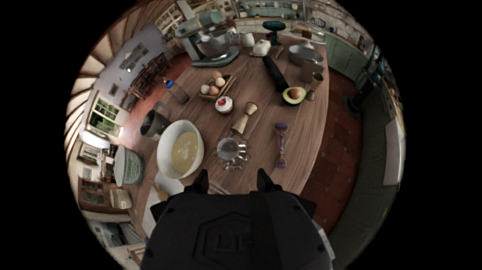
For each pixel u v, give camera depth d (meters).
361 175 0.565
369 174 0.418
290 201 0.058
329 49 0.878
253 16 1.258
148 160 0.443
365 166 0.543
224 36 0.360
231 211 0.053
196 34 0.406
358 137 0.819
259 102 0.368
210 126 0.390
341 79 1.148
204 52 0.436
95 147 1.642
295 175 0.262
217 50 0.424
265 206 0.053
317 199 0.835
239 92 0.409
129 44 1.328
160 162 0.301
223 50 0.440
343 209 0.622
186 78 0.580
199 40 0.423
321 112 0.291
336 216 0.632
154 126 0.323
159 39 2.433
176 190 0.343
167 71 3.090
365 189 0.391
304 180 0.248
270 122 0.333
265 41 0.426
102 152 1.999
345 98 1.003
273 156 0.297
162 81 2.827
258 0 0.739
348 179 0.743
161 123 0.355
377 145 0.380
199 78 0.530
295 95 0.280
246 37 0.461
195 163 0.260
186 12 1.316
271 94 0.367
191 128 0.339
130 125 2.719
